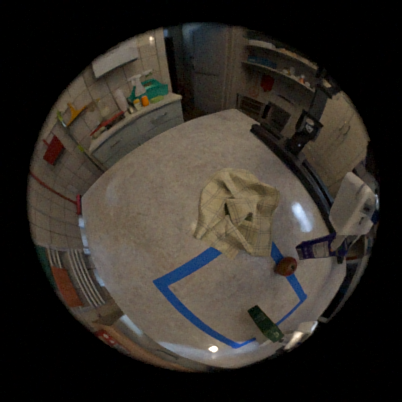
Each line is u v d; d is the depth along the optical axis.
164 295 0.220
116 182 0.348
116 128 0.451
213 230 0.270
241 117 0.478
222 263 0.257
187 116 1.739
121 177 0.354
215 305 0.209
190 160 0.368
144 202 0.318
